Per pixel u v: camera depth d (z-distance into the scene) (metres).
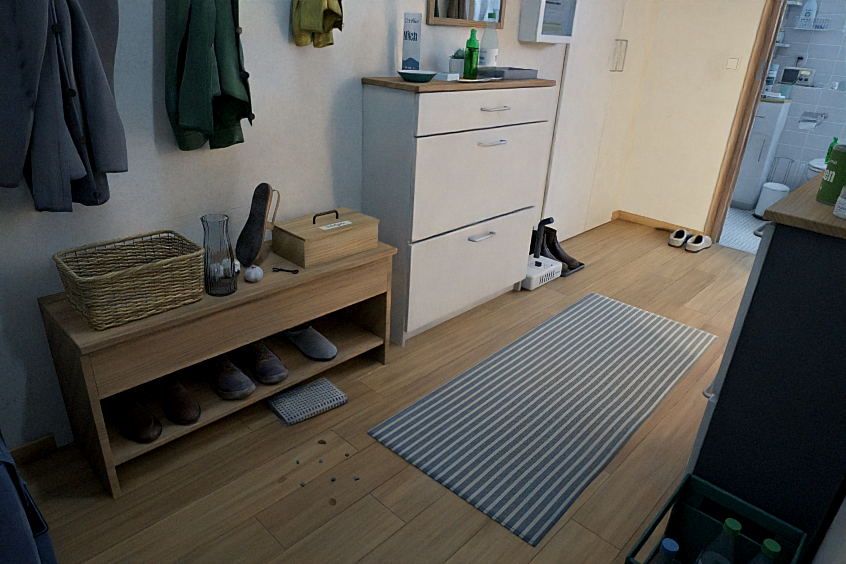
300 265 1.655
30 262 1.357
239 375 1.661
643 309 2.577
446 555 1.311
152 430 1.447
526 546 1.346
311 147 1.851
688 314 2.555
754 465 1.156
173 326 1.367
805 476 1.091
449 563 1.292
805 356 1.035
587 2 2.718
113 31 1.266
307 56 1.728
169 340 1.371
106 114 1.223
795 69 4.017
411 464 1.581
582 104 3.002
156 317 1.335
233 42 1.390
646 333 2.358
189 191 1.595
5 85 1.103
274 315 1.586
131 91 1.397
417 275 2.048
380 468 1.560
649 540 1.380
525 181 2.372
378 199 2.022
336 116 1.883
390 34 1.934
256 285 1.526
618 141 3.471
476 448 1.651
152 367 1.362
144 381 1.358
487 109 1.984
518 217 2.426
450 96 1.862
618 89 3.247
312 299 1.672
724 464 1.201
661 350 2.234
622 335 2.331
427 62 2.104
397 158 1.898
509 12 2.351
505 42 2.397
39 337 1.428
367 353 2.087
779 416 1.096
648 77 3.492
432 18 2.026
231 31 1.379
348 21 1.793
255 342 1.764
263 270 1.619
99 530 1.316
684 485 1.208
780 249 1.017
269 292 1.519
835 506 1.179
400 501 1.455
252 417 1.729
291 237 1.648
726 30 3.128
